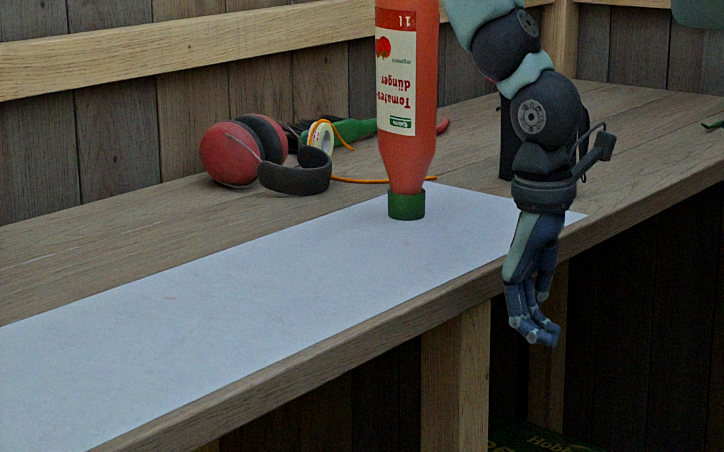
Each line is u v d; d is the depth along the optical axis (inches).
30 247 53.18
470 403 51.50
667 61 91.25
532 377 99.08
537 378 98.74
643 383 98.27
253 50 68.14
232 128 62.00
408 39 53.60
